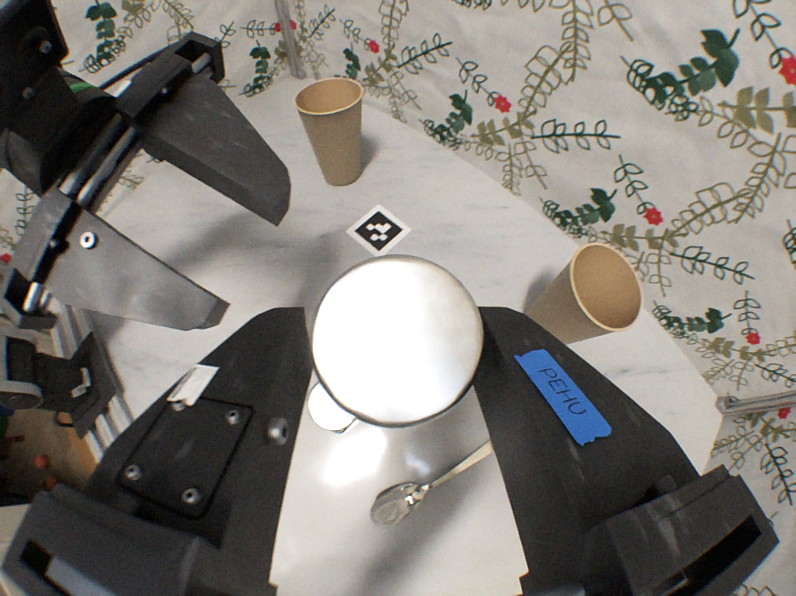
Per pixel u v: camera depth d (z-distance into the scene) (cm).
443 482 31.4
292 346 7.9
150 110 8.0
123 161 8.9
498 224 43.4
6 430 80.5
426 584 26.6
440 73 36.7
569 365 6.9
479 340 7.7
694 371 35.1
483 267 40.9
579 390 6.0
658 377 35.1
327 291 7.7
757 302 20.5
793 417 16.3
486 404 8.3
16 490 68.1
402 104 47.2
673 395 34.0
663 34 13.4
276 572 26.6
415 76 40.1
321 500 30.4
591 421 5.2
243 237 42.4
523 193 43.8
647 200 27.8
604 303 28.7
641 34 15.1
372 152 48.3
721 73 11.5
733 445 25.8
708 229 22.7
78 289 7.1
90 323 36.3
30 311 6.4
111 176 8.7
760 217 15.9
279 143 49.5
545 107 30.0
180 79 8.4
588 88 24.0
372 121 51.4
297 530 28.9
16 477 71.5
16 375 17.5
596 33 18.4
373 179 46.1
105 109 7.3
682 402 33.5
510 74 29.7
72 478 80.8
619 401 5.6
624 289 25.7
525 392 6.1
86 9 15.8
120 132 8.6
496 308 9.3
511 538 28.5
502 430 7.0
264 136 50.4
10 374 16.9
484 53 29.5
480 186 45.9
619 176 29.0
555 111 29.4
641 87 19.3
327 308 7.6
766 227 15.7
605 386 6.1
